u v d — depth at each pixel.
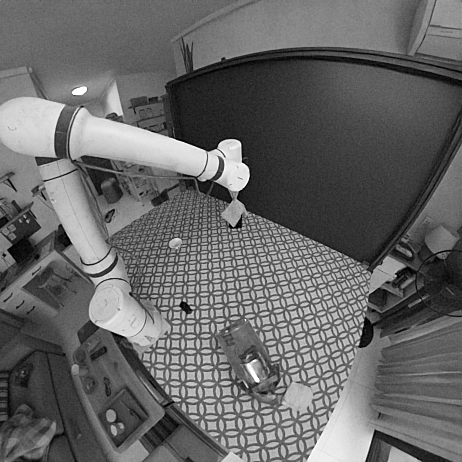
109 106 2.154
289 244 0.919
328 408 0.274
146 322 0.492
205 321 0.603
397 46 0.262
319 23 0.414
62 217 0.292
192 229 1.065
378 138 0.405
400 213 0.474
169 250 0.925
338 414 0.513
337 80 0.376
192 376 0.422
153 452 0.262
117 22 0.450
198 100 0.846
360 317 0.524
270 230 1.021
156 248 0.940
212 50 0.917
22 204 0.803
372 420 0.364
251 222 1.092
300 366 0.427
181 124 1.082
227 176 0.462
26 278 0.747
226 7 0.540
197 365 0.458
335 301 0.614
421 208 0.367
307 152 0.659
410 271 0.710
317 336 0.508
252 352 0.335
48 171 0.216
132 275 0.781
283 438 0.223
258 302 0.662
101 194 3.516
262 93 0.604
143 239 1.007
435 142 0.241
